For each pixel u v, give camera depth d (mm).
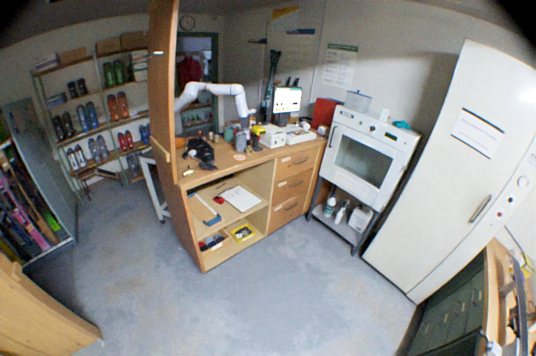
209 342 1238
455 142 796
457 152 810
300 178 1665
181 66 3035
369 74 1308
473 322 634
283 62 1879
